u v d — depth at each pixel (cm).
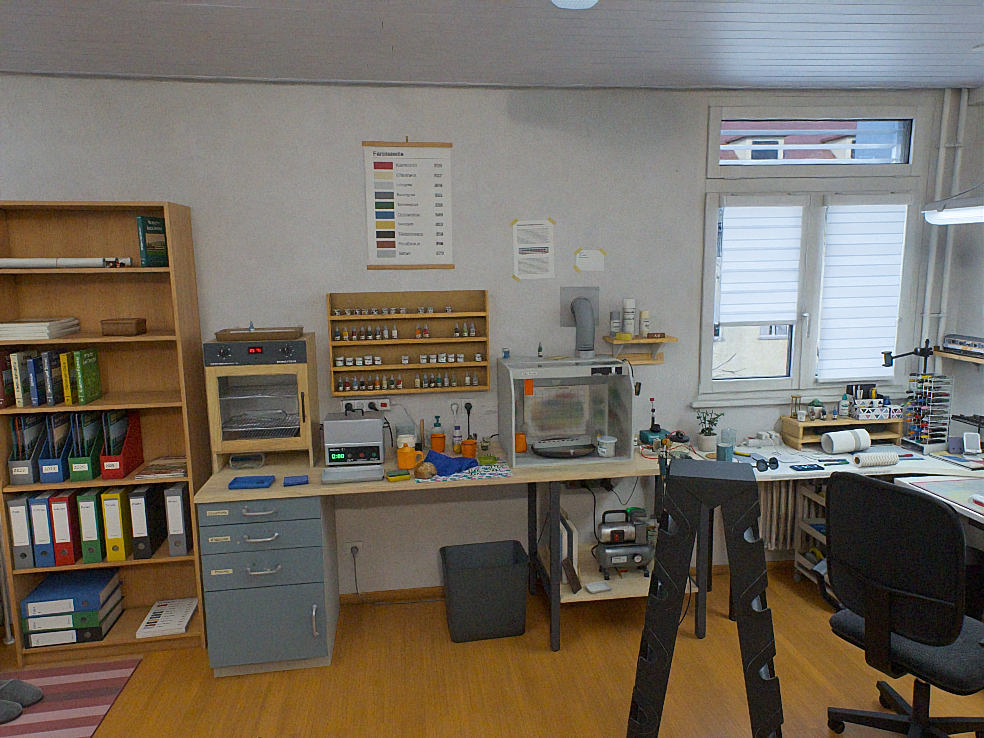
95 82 319.8
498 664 316.0
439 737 269.7
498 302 360.1
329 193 340.5
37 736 276.6
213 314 341.9
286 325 347.4
